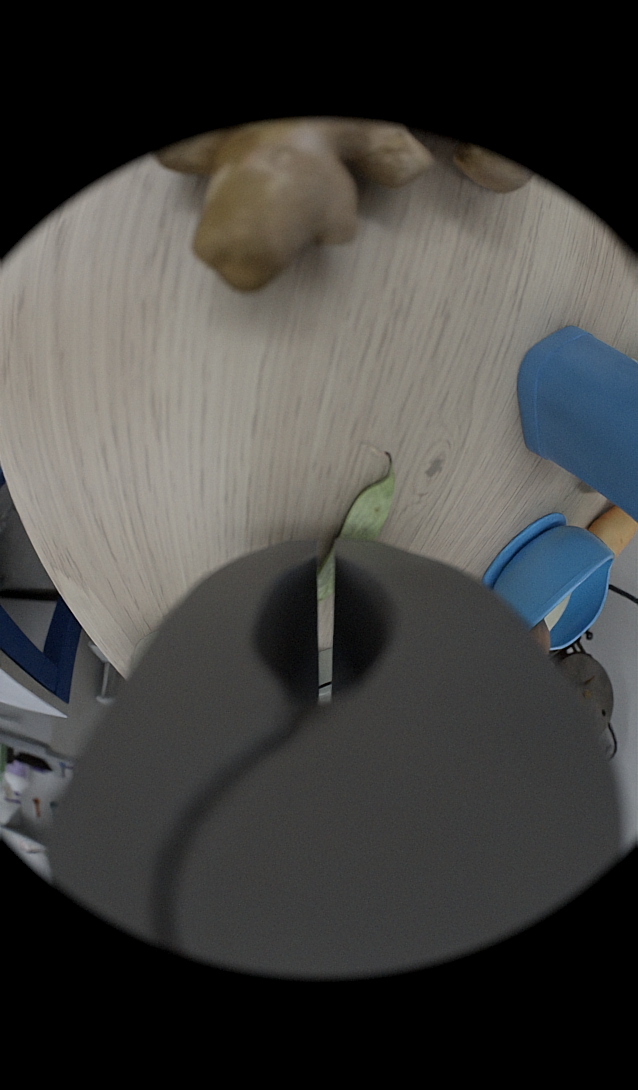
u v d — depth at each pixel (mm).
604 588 155
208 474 89
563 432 79
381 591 56
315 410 83
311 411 83
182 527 101
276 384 74
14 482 60
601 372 52
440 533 144
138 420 68
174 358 59
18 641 131
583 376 58
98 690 1167
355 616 72
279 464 94
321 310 60
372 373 78
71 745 718
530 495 142
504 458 116
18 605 902
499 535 163
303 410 82
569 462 87
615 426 53
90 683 1091
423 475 113
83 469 71
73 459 67
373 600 61
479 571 190
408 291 59
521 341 73
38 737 560
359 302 60
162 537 101
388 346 72
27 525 74
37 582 1014
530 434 101
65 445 63
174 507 94
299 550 82
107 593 113
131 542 98
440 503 128
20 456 56
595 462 70
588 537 133
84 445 66
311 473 100
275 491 101
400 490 116
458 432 101
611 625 270
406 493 118
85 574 101
